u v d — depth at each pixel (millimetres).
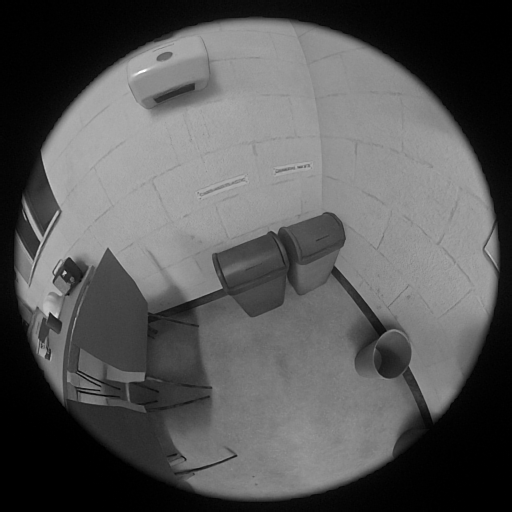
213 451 291
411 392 259
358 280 752
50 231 217
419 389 209
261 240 678
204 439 358
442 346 172
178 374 692
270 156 565
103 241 480
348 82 185
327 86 273
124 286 398
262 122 444
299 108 418
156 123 302
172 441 299
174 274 797
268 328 862
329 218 709
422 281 319
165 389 604
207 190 576
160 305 915
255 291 706
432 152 118
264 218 778
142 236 579
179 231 650
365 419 298
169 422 417
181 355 793
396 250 432
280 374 649
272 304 885
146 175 425
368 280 663
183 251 728
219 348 814
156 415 437
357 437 223
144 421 164
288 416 458
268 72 261
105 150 254
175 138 381
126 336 313
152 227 578
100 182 324
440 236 208
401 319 449
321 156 623
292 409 485
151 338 895
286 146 548
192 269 824
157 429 347
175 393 590
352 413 363
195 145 433
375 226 511
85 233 395
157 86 146
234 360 748
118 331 284
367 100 196
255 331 863
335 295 913
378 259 554
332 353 662
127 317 357
